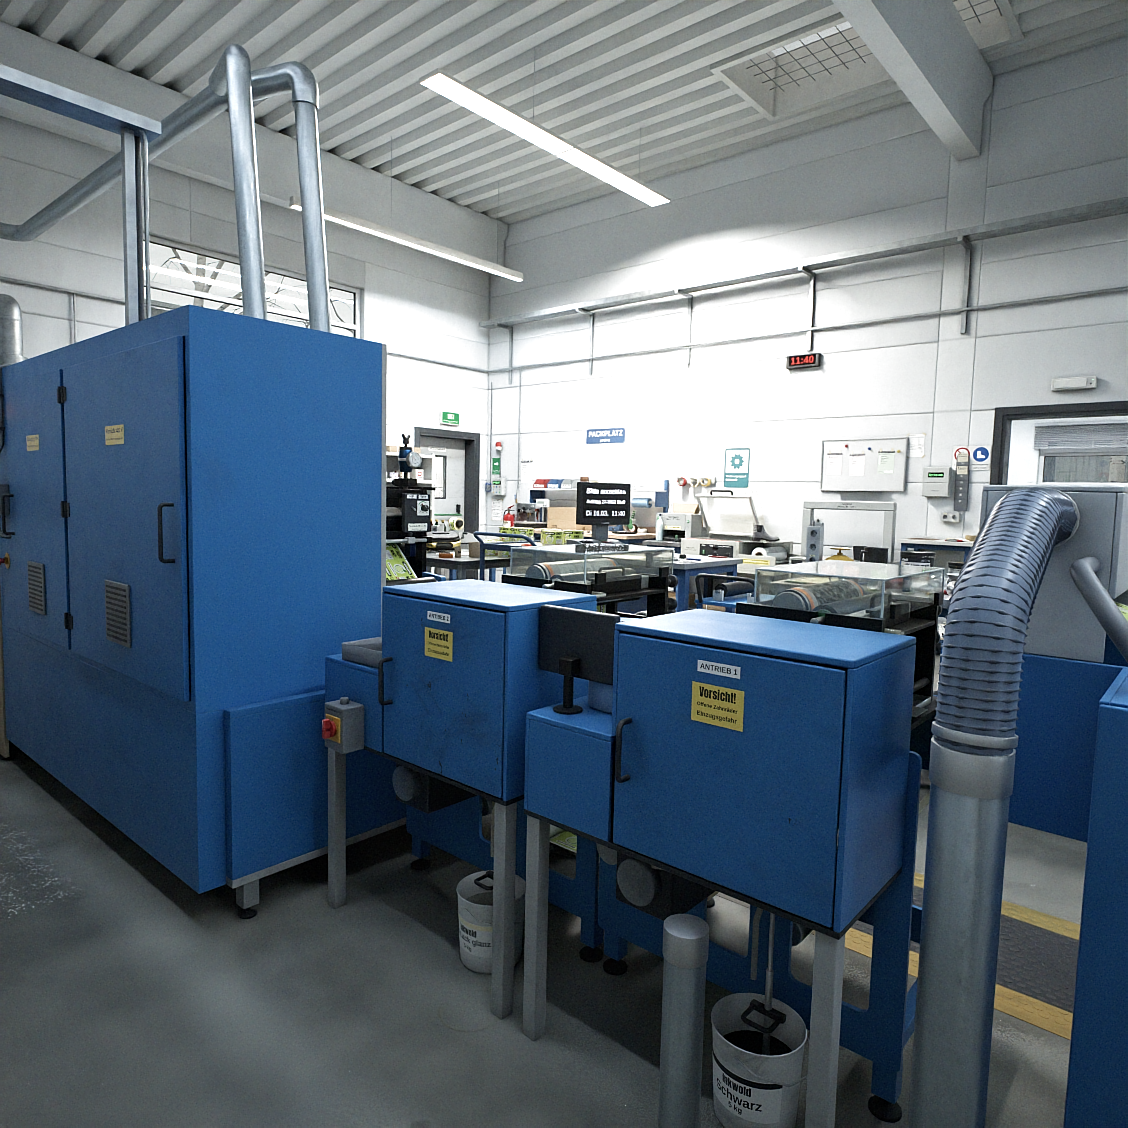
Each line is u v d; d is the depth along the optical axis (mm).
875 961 1595
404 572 3213
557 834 2396
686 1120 1436
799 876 1339
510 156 8171
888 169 7015
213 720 2211
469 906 2053
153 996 1940
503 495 10516
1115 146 5914
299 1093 1639
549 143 6530
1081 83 6036
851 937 2273
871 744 1352
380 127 7728
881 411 7159
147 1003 1913
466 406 10345
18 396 3090
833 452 7457
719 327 8224
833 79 6805
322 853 2472
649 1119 1593
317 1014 1888
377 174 8648
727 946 2219
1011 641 1030
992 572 1071
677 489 8669
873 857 1406
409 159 8342
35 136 6513
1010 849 2896
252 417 2232
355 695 2225
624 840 1591
